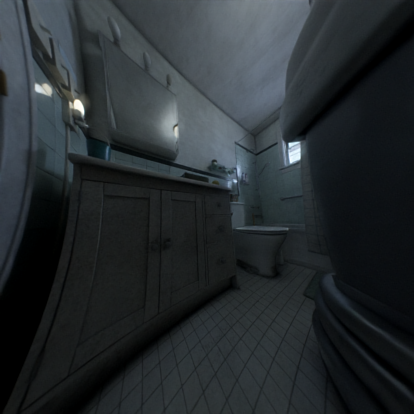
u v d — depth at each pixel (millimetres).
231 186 1730
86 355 389
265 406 370
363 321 310
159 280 529
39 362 350
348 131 345
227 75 1459
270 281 892
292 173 1848
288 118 481
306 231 1137
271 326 556
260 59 1376
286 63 1440
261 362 442
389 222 287
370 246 316
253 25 1190
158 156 1101
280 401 378
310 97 391
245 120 2058
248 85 1572
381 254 303
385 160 288
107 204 452
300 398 387
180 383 406
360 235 329
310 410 374
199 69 1395
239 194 1714
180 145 1275
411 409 263
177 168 1202
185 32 1186
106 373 445
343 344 335
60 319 367
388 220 287
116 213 463
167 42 1231
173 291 553
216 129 1708
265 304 673
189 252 631
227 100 1715
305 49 441
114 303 431
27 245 403
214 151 1613
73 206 400
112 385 429
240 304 673
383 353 289
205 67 1384
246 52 1317
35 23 478
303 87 414
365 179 313
